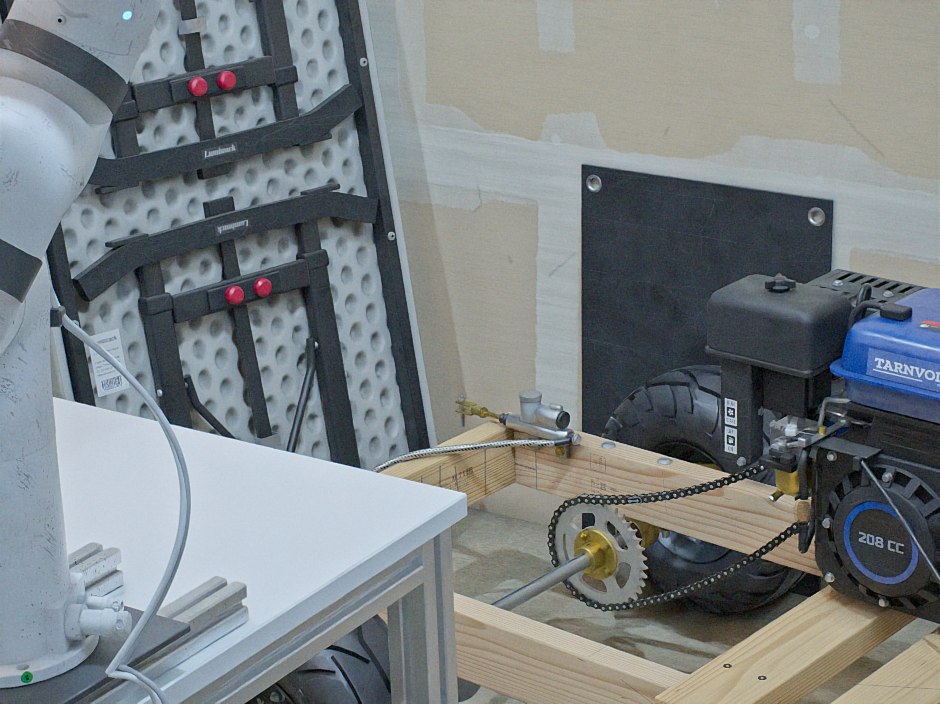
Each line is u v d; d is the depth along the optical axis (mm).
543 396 3653
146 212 3325
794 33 3225
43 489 1586
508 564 3600
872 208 3241
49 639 1614
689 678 2554
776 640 2629
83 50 1459
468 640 2810
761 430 2704
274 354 3476
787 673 2557
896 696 2502
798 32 3222
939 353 2503
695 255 3410
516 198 3567
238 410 3443
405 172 3668
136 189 3312
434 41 3562
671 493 3089
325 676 2667
